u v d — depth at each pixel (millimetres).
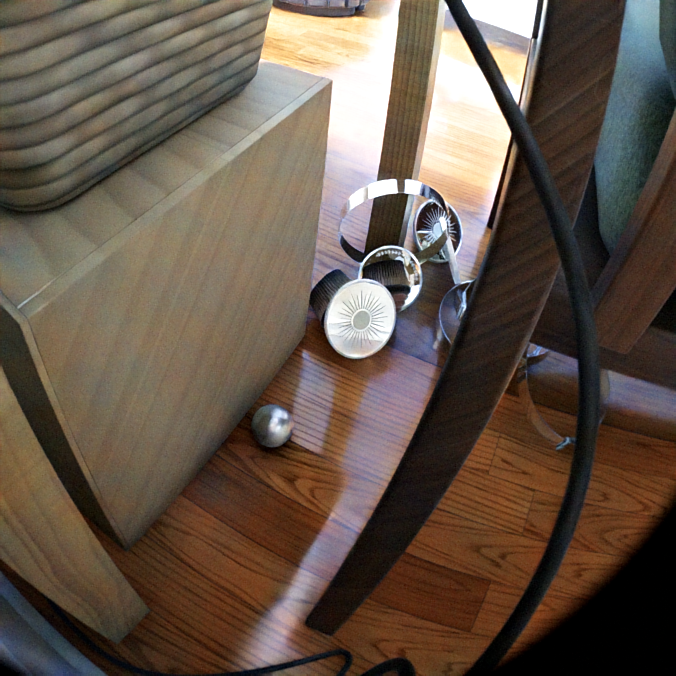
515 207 155
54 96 234
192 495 400
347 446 451
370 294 556
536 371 508
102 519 315
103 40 250
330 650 258
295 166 422
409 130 606
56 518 165
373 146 982
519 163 152
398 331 587
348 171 903
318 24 1660
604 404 425
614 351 205
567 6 132
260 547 354
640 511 293
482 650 227
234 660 251
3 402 132
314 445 454
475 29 126
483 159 949
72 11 224
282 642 268
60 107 240
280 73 455
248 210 368
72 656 223
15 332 211
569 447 391
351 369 540
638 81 218
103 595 216
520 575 287
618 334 179
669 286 149
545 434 408
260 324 449
